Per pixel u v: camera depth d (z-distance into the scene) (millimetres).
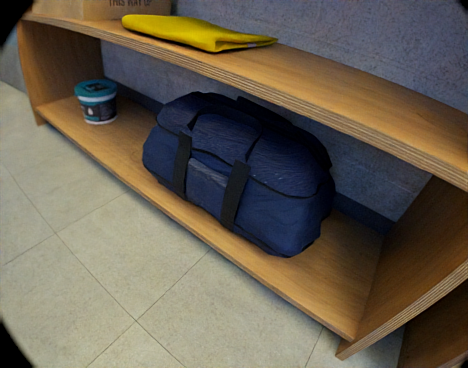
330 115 249
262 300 506
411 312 291
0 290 399
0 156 683
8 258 456
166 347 406
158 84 814
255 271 470
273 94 274
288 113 601
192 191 499
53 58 770
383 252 536
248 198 432
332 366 423
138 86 879
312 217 448
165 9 579
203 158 458
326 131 568
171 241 579
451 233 283
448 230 295
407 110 306
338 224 608
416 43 391
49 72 782
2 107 907
